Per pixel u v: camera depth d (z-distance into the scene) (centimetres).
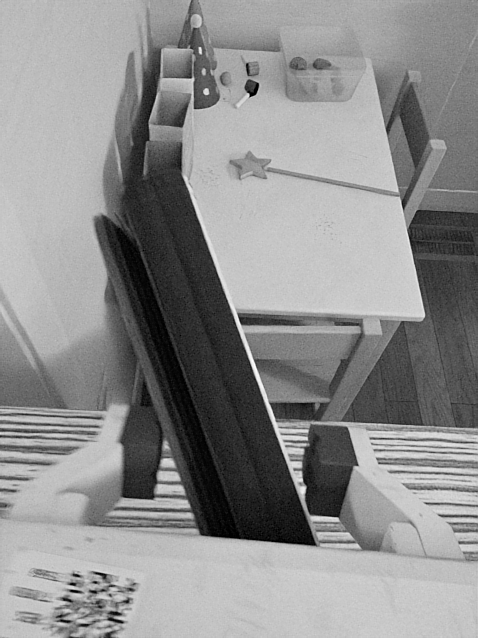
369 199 95.4
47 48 51.6
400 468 36.4
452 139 143.3
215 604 8.0
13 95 43.9
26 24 46.0
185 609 7.9
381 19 116.8
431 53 123.1
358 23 117.6
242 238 88.6
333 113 108.7
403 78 128.5
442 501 35.3
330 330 78.1
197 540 9.1
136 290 14.4
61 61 56.1
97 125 73.3
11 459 35.3
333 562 8.9
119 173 90.5
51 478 10.9
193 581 8.3
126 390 108.7
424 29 118.4
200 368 12.0
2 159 42.3
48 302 52.2
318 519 34.3
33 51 47.9
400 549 10.2
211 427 12.0
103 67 75.2
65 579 8.1
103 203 79.3
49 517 10.0
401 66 125.9
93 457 11.6
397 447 37.2
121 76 88.3
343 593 8.4
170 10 116.1
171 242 12.2
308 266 86.1
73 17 59.7
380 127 107.0
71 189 62.1
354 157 101.5
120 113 88.9
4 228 40.7
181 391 15.8
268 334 77.7
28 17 46.4
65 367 59.3
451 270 152.5
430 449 37.3
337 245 88.9
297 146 102.3
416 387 131.1
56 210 56.8
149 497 13.0
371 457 12.7
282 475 11.9
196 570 8.5
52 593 7.8
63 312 61.2
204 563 8.6
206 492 13.8
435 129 140.8
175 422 13.3
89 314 73.8
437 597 8.5
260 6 115.0
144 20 109.3
